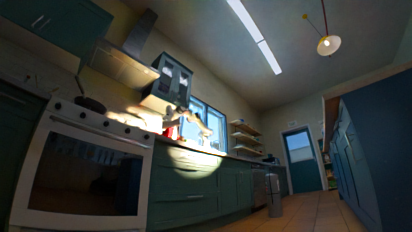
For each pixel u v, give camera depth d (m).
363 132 0.495
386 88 0.466
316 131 4.054
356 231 0.670
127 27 1.922
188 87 2.176
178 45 2.868
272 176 1.872
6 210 0.277
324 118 0.886
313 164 3.925
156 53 2.289
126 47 1.560
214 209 1.389
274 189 1.782
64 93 1.056
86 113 0.733
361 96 0.543
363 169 0.520
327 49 1.910
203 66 3.404
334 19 2.183
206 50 3.032
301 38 2.680
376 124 0.464
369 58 2.912
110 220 0.625
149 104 1.787
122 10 1.909
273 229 1.179
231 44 2.902
